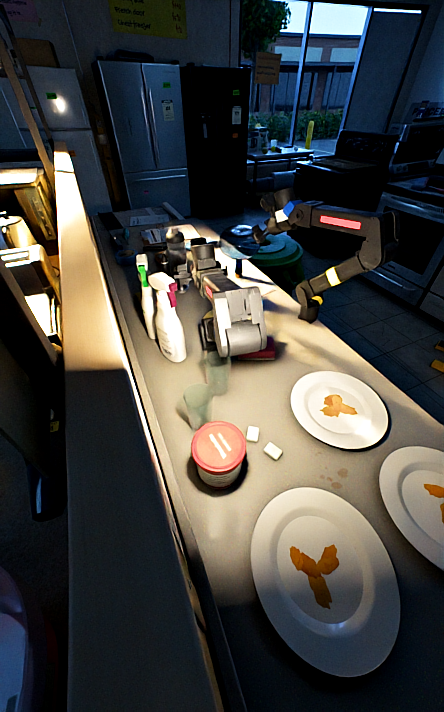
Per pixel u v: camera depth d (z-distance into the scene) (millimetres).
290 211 823
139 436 251
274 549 475
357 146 3161
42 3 3189
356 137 3157
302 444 629
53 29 3311
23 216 1334
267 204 896
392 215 672
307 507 519
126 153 3559
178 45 3791
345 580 449
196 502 539
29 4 3160
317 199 3664
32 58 3052
